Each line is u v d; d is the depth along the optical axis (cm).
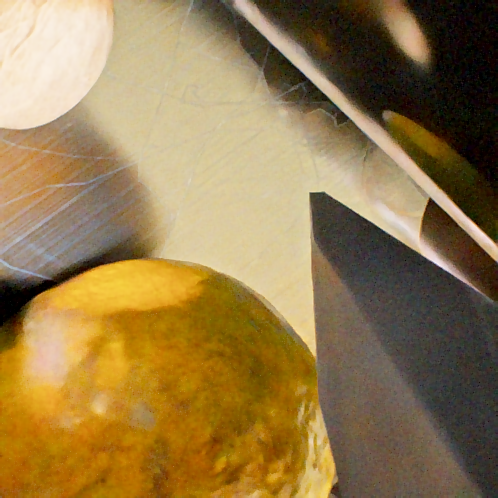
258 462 18.0
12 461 17.5
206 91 19.5
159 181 20.4
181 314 18.3
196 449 17.4
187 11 17.9
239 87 20.0
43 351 17.9
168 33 18.0
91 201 19.6
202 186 21.3
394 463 7.1
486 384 6.3
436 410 6.0
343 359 8.6
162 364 17.6
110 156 19.1
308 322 27.4
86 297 18.5
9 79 14.3
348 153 23.5
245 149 21.3
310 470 18.8
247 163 21.6
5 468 17.6
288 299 26.1
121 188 19.9
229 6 18.4
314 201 10.5
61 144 18.2
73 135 18.3
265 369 18.4
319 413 19.3
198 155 20.6
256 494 18.1
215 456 17.5
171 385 17.5
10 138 17.4
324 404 10.0
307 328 27.6
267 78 20.3
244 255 23.7
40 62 14.2
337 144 23.0
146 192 20.4
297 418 18.7
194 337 18.0
